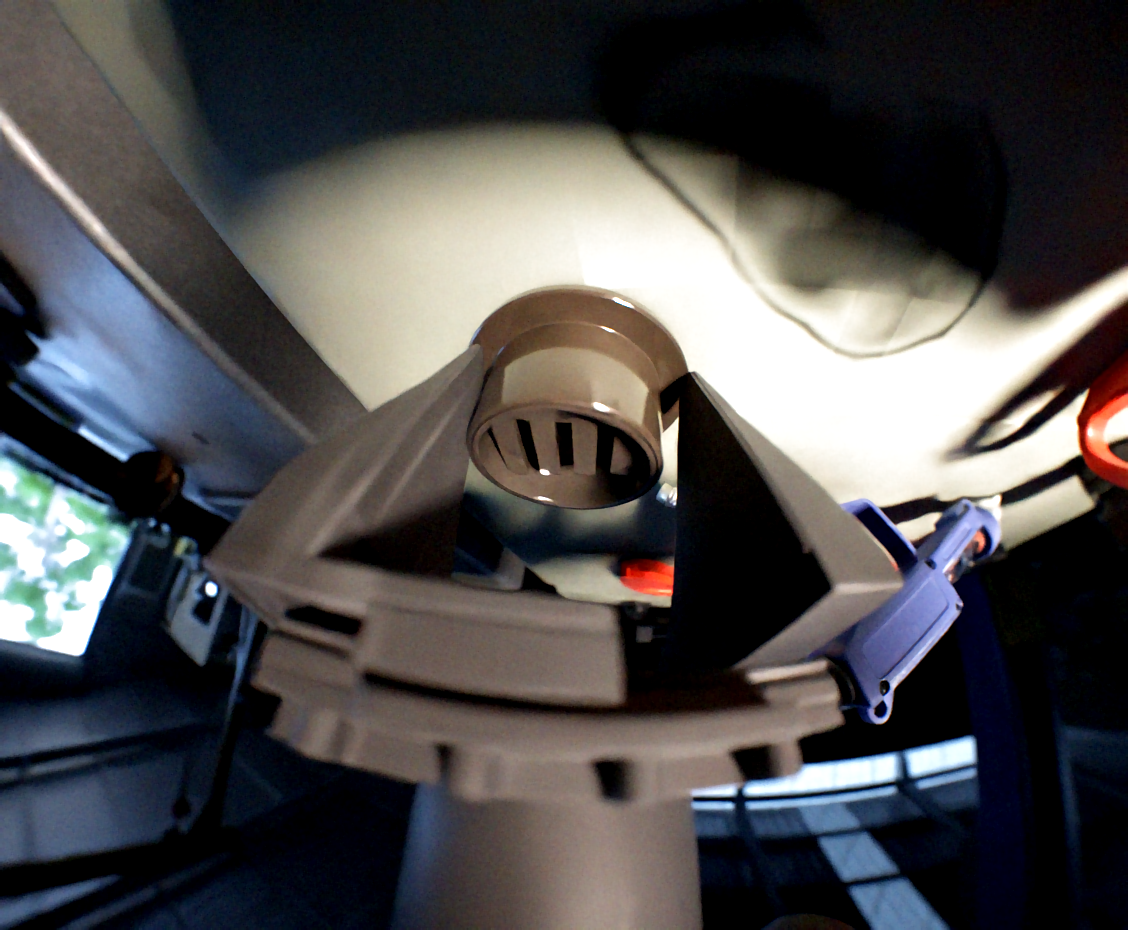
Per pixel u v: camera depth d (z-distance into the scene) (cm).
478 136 5.1
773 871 209.3
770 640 5.2
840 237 5.5
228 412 14.8
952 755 261.9
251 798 234.7
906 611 9.8
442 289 8.9
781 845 246.5
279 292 8.7
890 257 5.4
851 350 8.2
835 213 5.1
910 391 8.7
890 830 206.9
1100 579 64.5
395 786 363.5
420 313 9.7
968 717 266.9
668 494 15.9
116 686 282.0
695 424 9.0
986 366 6.6
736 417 7.5
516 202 6.5
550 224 7.0
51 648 190.8
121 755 174.9
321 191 5.9
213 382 12.3
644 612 47.7
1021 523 14.5
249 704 447.5
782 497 5.4
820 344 8.4
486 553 39.7
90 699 217.5
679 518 9.8
